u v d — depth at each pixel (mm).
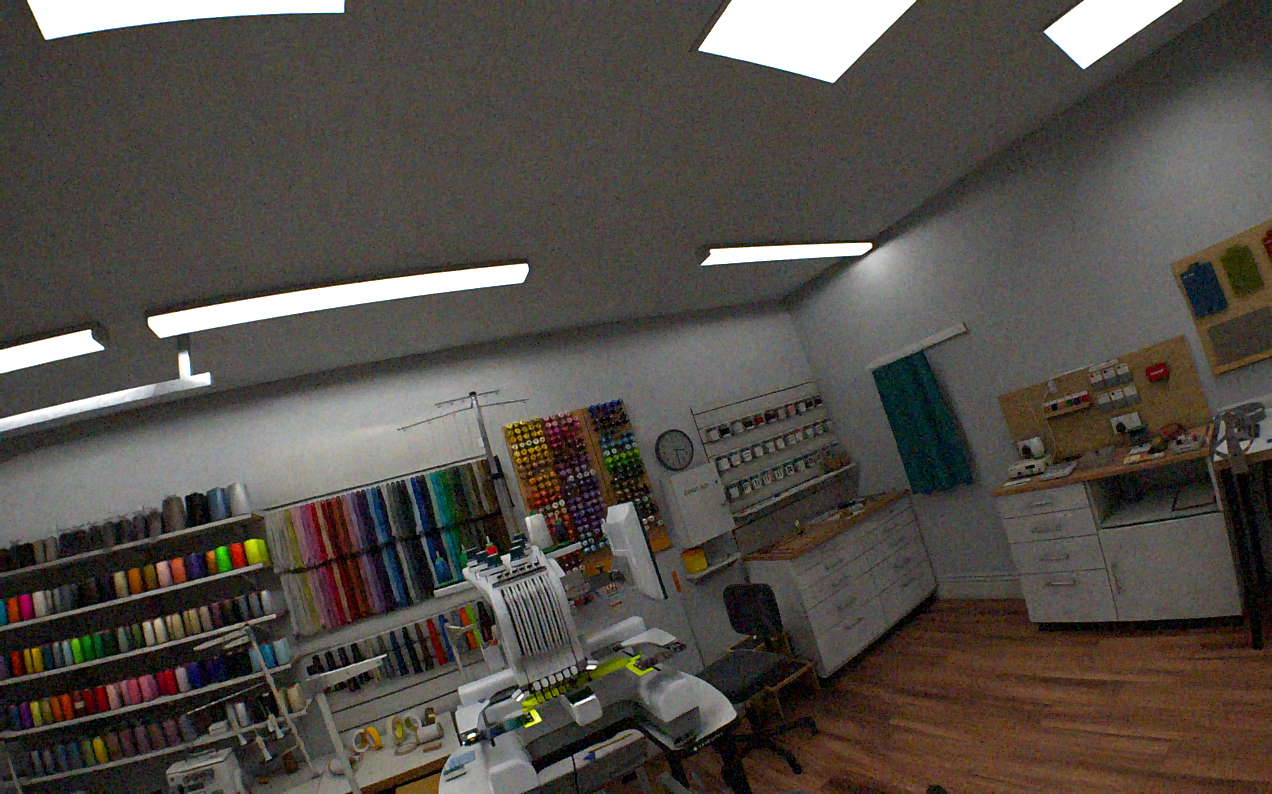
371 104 1101
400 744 1995
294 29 824
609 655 1214
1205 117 1592
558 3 1013
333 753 2009
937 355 3182
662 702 1066
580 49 1170
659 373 3499
